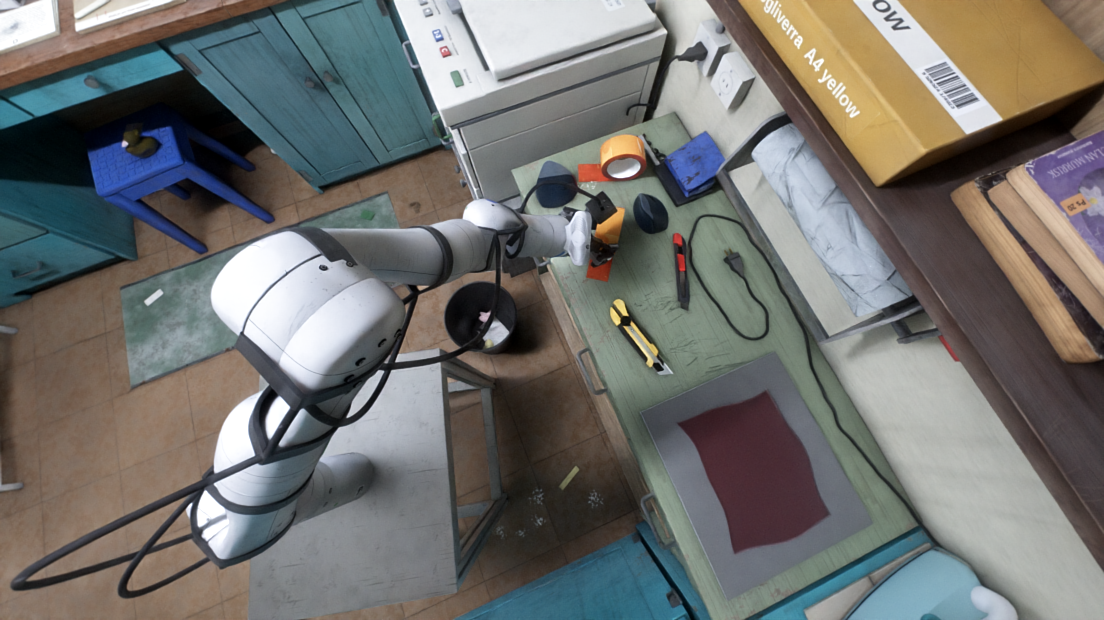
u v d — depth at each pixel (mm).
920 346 621
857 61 334
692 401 801
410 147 1783
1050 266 309
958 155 369
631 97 1002
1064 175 294
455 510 800
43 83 1044
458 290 1400
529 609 1163
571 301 869
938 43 340
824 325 805
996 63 334
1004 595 642
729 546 728
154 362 1622
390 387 832
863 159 358
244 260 246
